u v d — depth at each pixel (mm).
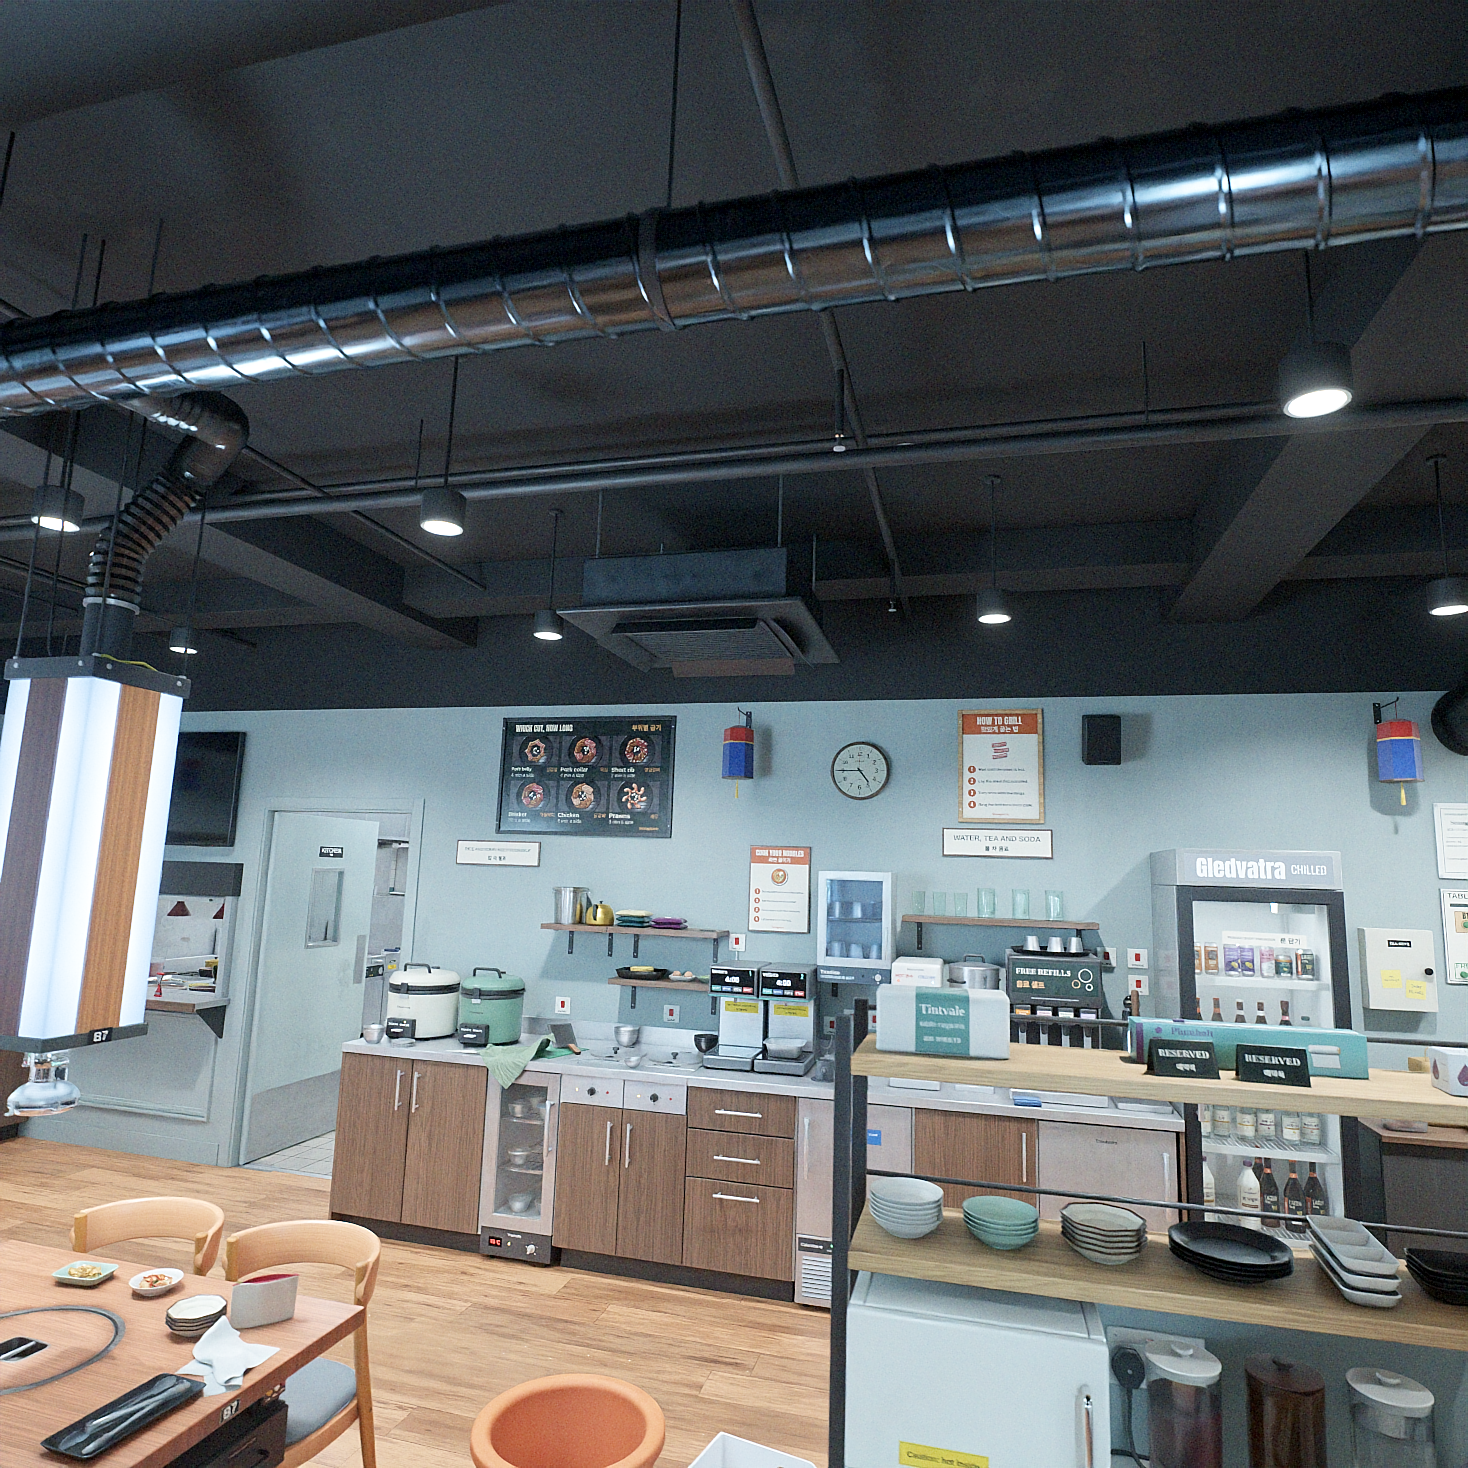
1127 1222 1402
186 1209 2694
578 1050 4475
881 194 1293
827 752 4808
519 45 1704
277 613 5032
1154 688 4443
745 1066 4182
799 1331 3646
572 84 1787
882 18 1626
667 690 5094
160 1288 2186
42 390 1743
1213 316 2449
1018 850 4473
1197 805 4312
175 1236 2680
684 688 5070
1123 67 1706
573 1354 3414
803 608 3292
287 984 5733
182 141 1956
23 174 2062
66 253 2336
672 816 4971
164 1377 1830
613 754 5109
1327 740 4213
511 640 5398
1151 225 1224
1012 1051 1508
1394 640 4206
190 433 1991
